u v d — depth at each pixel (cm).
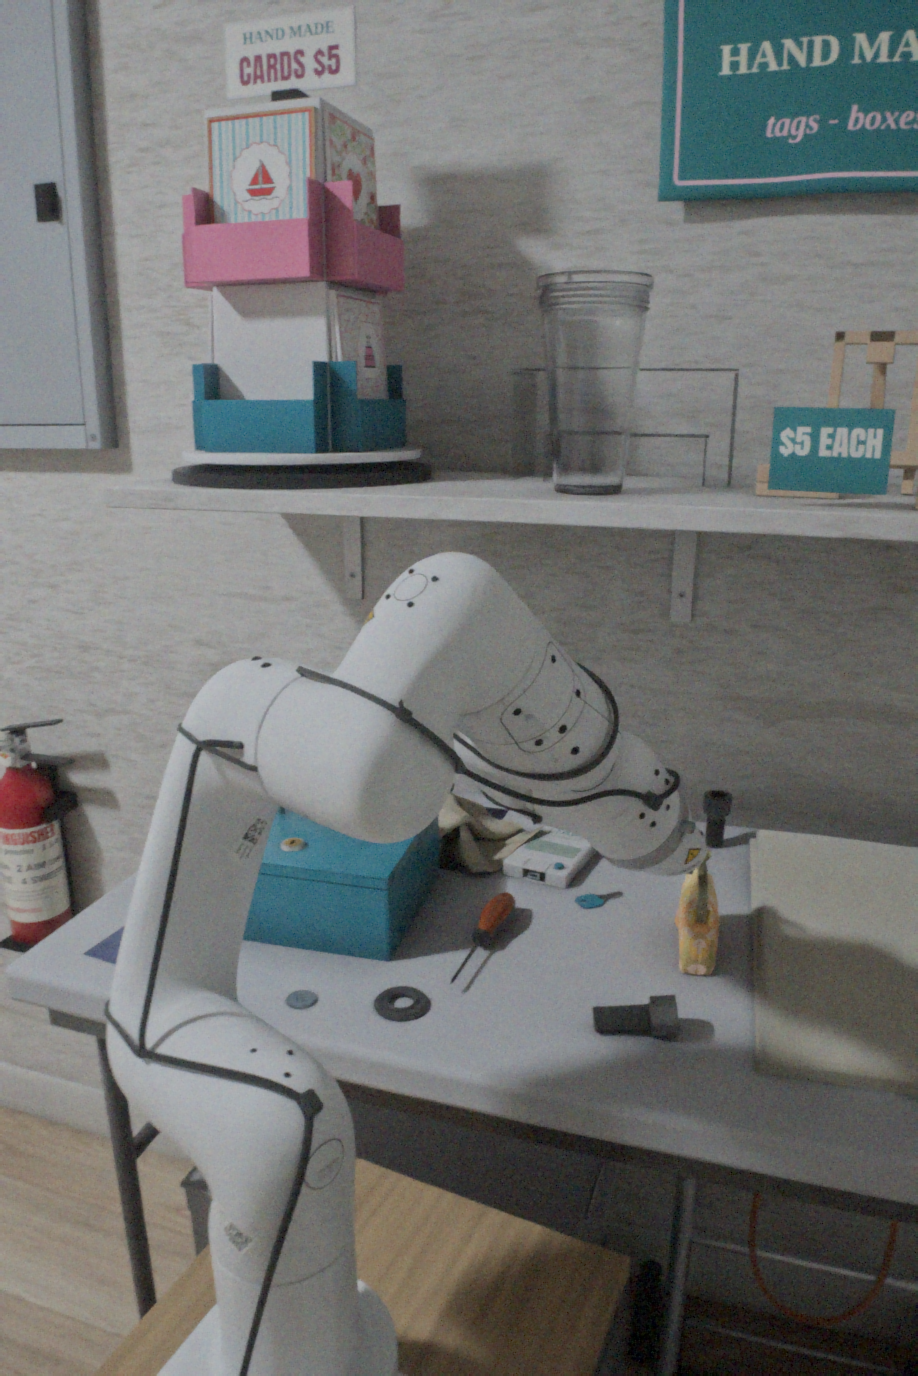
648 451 105.2
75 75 110.8
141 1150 95.2
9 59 112.3
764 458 101.6
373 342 98.4
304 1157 46.5
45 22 109.6
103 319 120.5
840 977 80.0
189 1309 66.2
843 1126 64.4
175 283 117.1
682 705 111.7
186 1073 50.3
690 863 74.0
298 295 90.4
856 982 79.3
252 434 92.2
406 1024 75.6
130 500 92.4
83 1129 164.1
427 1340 64.1
